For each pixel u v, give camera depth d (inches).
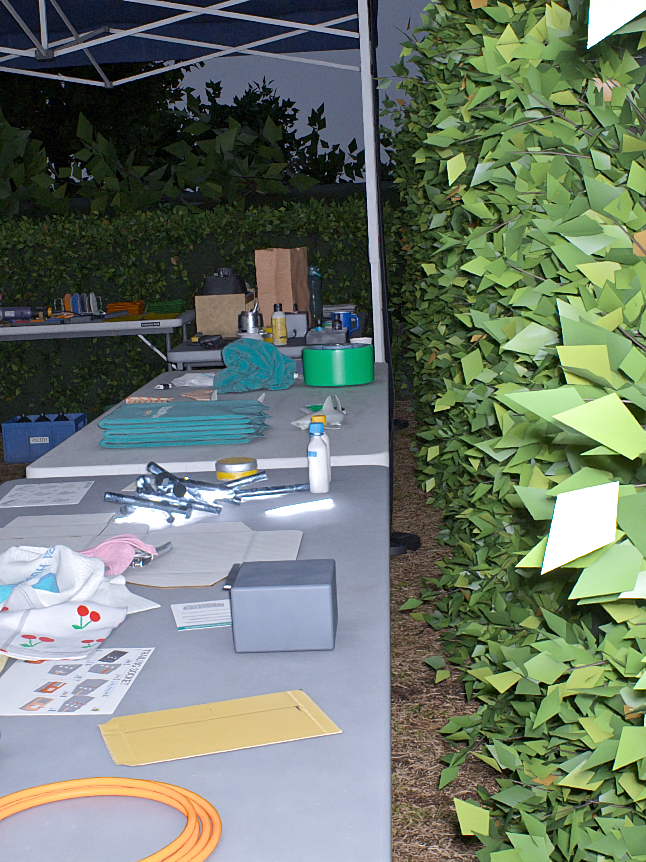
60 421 291.07
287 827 42.17
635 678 44.23
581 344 34.19
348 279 325.00
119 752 48.82
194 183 507.37
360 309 326.96
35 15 297.07
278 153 533.67
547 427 47.35
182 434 116.92
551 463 69.07
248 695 54.31
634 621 39.34
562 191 53.18
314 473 93.65
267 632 59.39
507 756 55.78
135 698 54.58
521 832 66.95
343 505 89.70
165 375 174.78
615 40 53.61
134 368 327.40
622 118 53.77
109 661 59.38
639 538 25.17
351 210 335.01
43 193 533.50
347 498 91.89
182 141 536.40
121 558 74.18
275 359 154.82
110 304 303.46
